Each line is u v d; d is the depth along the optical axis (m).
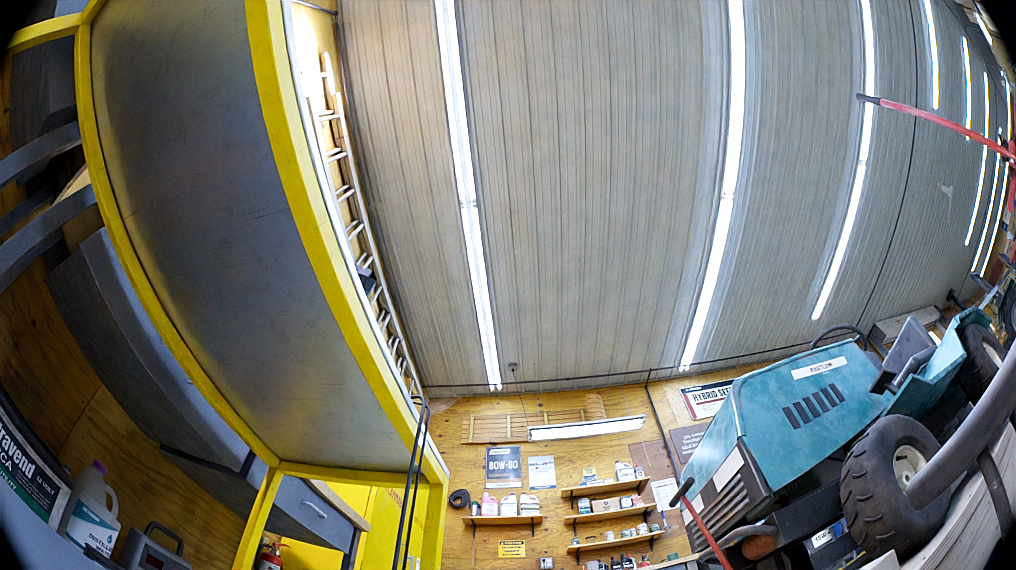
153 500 0.578
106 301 0.306
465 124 2.514
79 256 0.255
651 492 2.974
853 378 0.721
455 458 3.597
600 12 2.036
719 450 0.808
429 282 3.440
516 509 2.893
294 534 0.894
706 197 2.907
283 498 0.726
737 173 2.746
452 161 2.761
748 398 0.779
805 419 0.666
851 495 0.381
